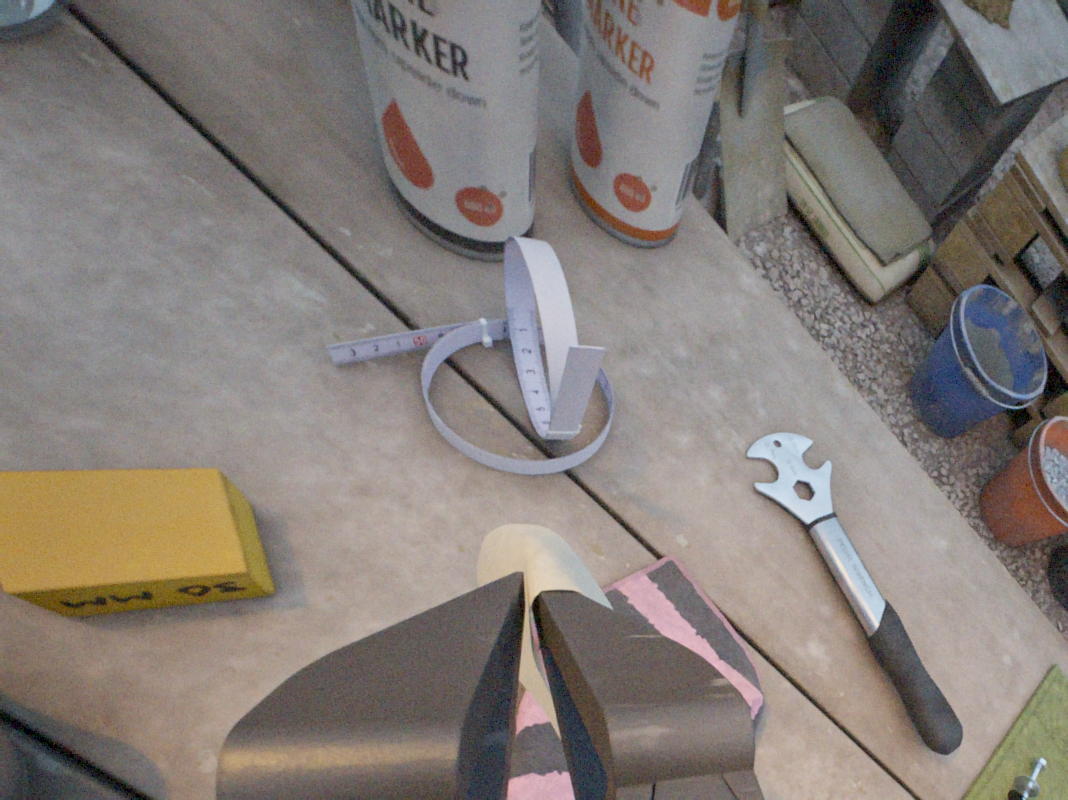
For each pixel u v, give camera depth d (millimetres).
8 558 182
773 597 360
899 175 1631
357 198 277
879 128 1734
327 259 267
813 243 1505
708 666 87
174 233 240
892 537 420
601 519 312
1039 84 1431
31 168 221
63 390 215
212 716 221
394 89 231
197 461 231
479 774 95
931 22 1603
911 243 1528
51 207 222
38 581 185
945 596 438
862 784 370
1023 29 1437
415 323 283
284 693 61
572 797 251
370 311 272
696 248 375
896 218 1517
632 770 70
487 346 296
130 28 244
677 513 336
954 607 441
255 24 268
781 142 1329
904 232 1521
